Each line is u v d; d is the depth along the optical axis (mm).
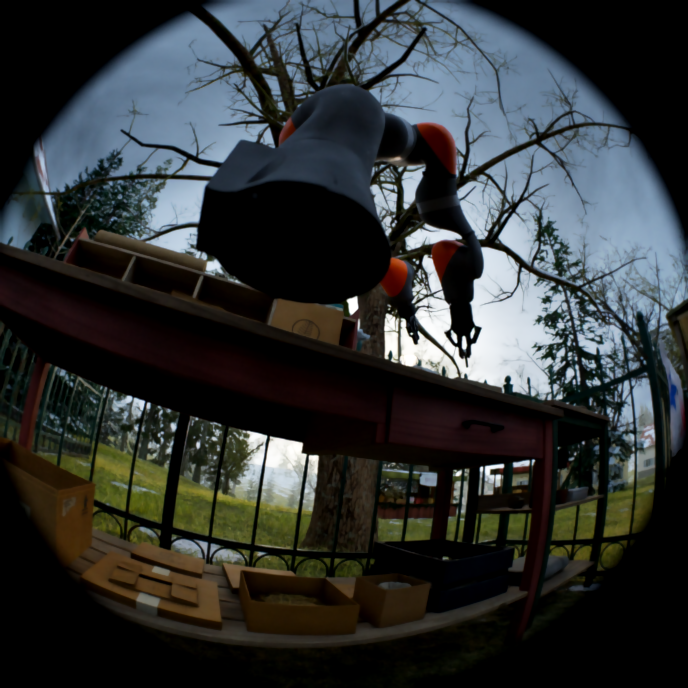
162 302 533
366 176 436
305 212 350
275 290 504
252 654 545
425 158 830
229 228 383
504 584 687
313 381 642
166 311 549
